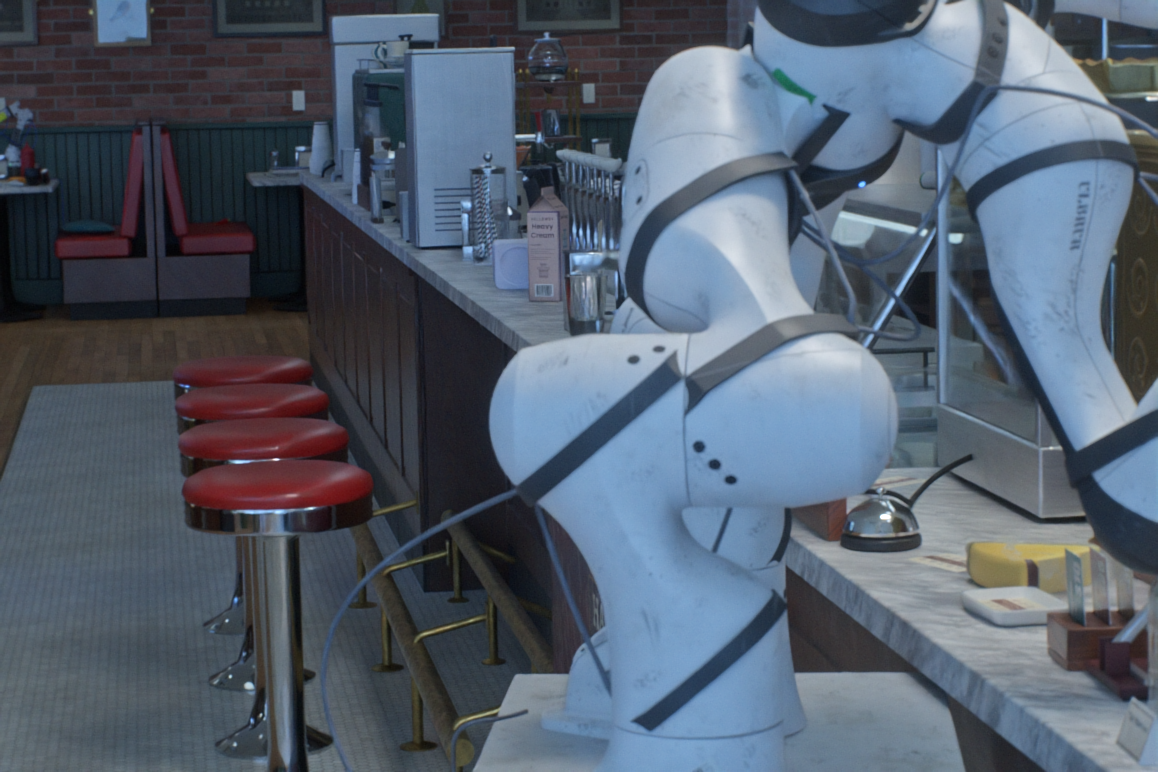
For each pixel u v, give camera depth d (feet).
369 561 22.453
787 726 7.659
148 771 18.843
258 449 18.649
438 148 24.485
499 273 20.311
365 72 33.769
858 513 9.562
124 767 18.963
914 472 11.269
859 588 8.947
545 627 22.679
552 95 56.178
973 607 8.432
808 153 6.395
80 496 30.774
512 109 24.547
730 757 5.778
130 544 27.663
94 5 54.569
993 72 6.129
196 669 21.949
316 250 39.116
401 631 19.696
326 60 55.426
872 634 9.536
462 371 24.680
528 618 20.006
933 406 16.247
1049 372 6.088
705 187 6.001
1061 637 7.719
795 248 7.509
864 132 6.415
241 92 55.259
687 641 5.741
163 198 55.212
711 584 5.774
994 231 6.156
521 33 55.876
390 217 29.509
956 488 10.844
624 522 5.731
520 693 8.239
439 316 24.594
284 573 17.106
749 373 5.700
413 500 24.265
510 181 24.613
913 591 8.833
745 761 5.793
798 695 7.772
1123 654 7.412
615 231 20.851
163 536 28.083
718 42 56.561
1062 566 8.751
